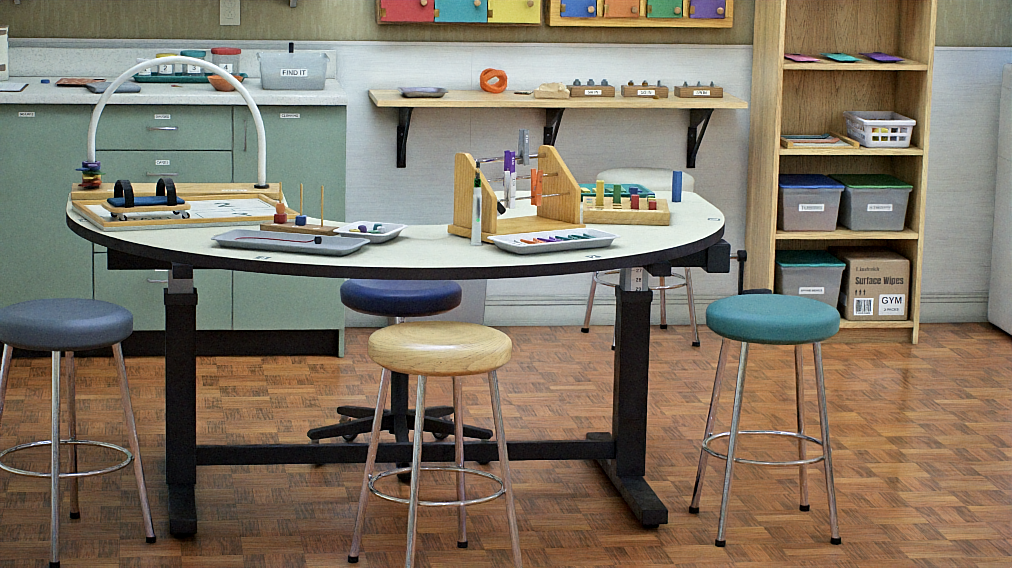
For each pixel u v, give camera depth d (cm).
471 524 641.1
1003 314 893.9
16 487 665.9
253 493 665.4
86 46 851.3
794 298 641.4
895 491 682.1
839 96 891.5
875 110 894.4
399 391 699.4
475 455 664.7
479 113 875.8
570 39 876.3
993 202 910.2
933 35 855.5
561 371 820.0
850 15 886.3
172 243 621.3
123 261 638.7
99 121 804.3
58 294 813.2
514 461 704.5
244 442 718.7
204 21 856.3
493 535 631.7
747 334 619.1
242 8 857.4
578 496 669.8
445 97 848.9
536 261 607.9
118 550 611.7
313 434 692.0
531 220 653.3
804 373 825.3
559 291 892.6
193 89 820.1
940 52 896.2
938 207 907.4
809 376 821.0
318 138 815.8
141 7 852.3
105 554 608.2
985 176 907.8
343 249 606.2
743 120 890.4
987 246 913.1
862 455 720.1
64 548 612.3
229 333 831.5
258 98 807.7
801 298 641.7
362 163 873.2
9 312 601.0
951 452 725.9
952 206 908.1
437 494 668.5
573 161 884.1
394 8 852.5
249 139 812.6
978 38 898.1
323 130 815.6
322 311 827.2
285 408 760.6
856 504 668.2
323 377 803.4
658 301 897.9
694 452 719.1
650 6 865.3
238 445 656.5
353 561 605.8
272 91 819.6
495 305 889.8
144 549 613.0
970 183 907.4
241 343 832.8
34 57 846.0
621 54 879.2
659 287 854.3
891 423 759.3
